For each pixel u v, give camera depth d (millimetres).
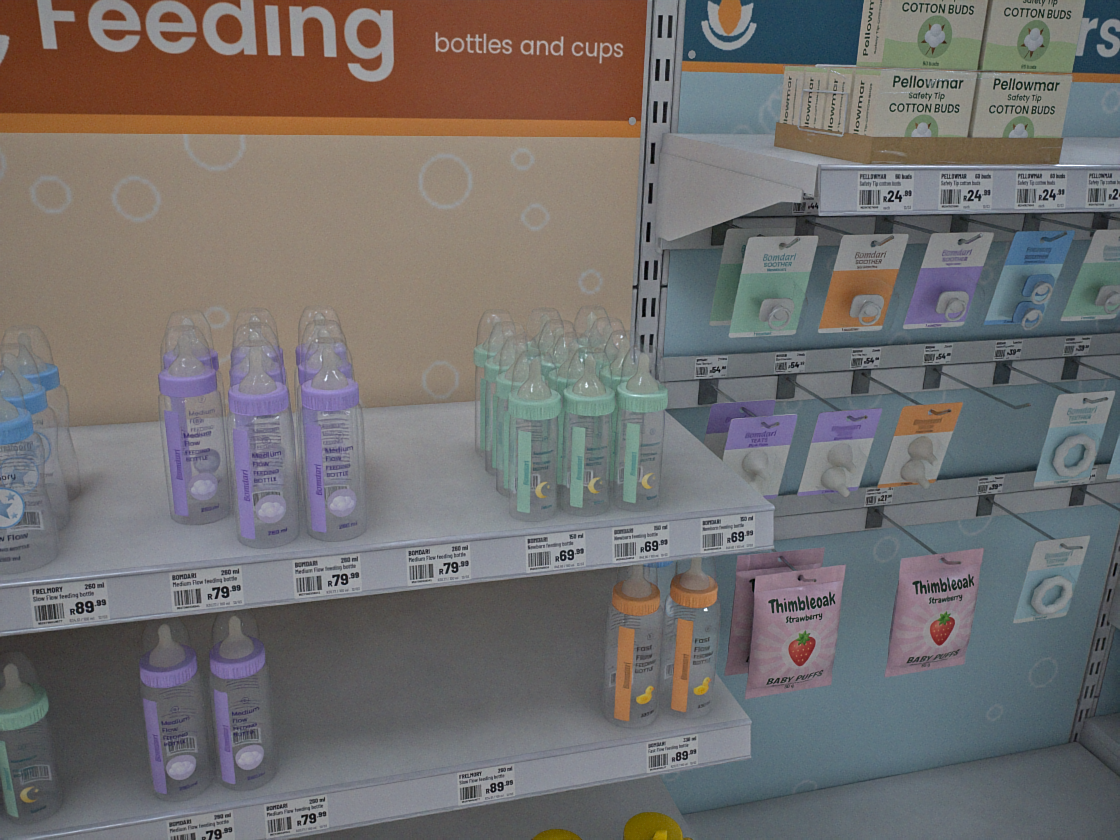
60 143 1106
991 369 1532
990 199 990
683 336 1392
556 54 1221
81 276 1155
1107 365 1592
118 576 877
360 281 1245
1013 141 1000
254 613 1317
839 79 1006
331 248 1222
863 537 1594
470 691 1171
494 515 1008
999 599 1720
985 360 1519
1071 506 1670
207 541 937
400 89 1184
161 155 1137
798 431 1495
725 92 1294
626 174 1294
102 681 1168
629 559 1009
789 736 1689
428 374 1308
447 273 1272
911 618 1407
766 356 1412
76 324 1171
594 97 1250
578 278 1322
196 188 1159
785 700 1661
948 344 1491
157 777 978
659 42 1251
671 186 1267
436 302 1280
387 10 1153
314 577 924
